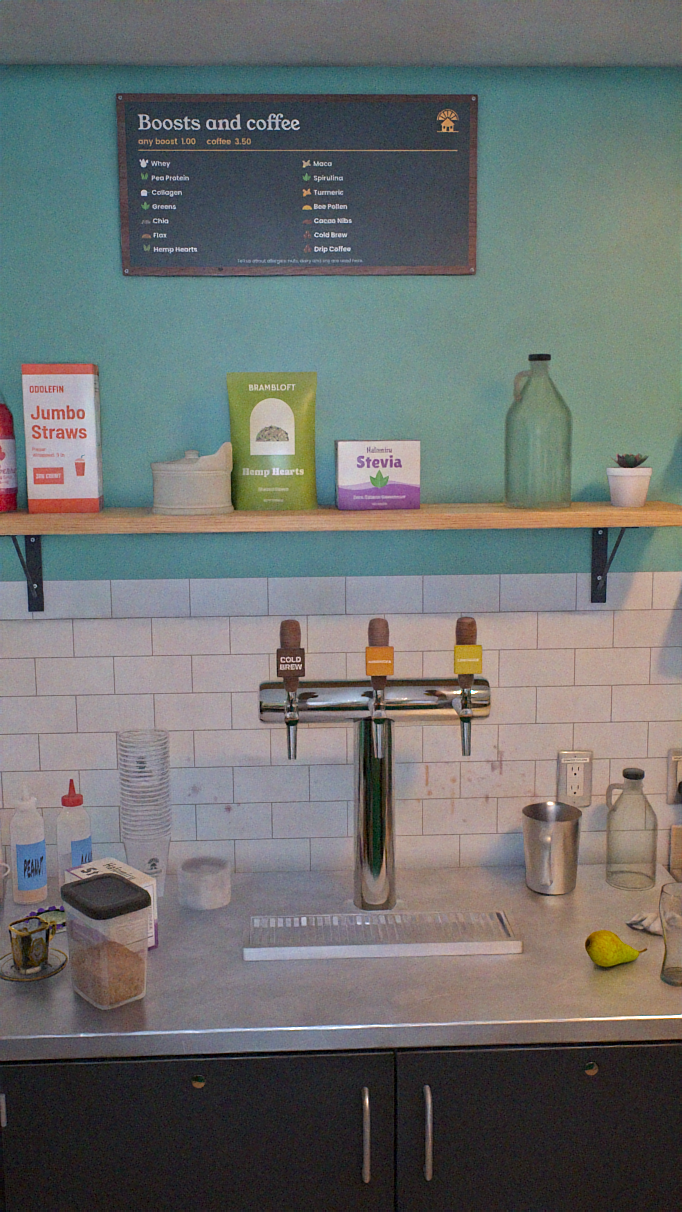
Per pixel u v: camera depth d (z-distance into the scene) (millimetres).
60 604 2332
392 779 2181
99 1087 1816
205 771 2396
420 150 2220
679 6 1897
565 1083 1849
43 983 1963
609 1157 1871
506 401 2310
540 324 2291
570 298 2286
